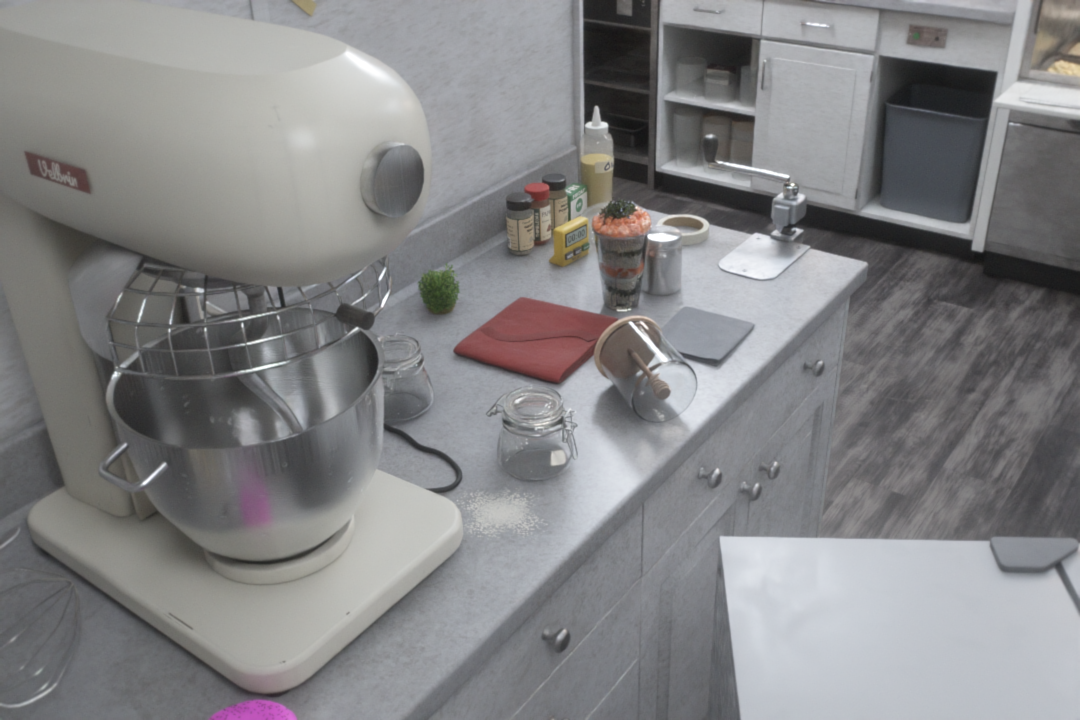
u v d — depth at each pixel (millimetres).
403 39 1728
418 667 1139
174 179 862
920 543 1371
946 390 3237
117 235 959
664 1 4173
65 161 939
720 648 1368
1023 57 3490
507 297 1850
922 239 4062
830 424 2093
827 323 1904
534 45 2012
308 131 836
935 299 3727
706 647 1859
